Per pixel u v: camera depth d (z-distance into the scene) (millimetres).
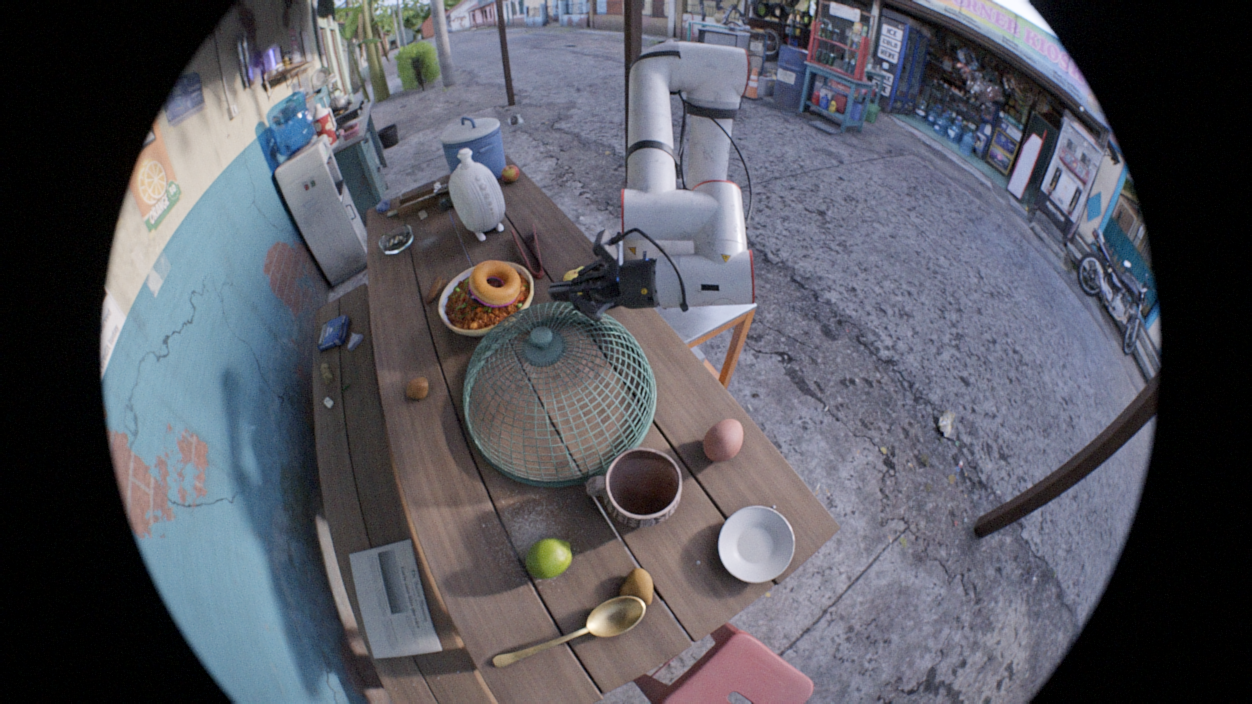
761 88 4394
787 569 487
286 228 1464
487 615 445
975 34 2432
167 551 200
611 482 566
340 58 3574
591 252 923
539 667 402
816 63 3403
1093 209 2274
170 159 346
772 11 6286
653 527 538
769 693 548
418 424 637
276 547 648
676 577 490
